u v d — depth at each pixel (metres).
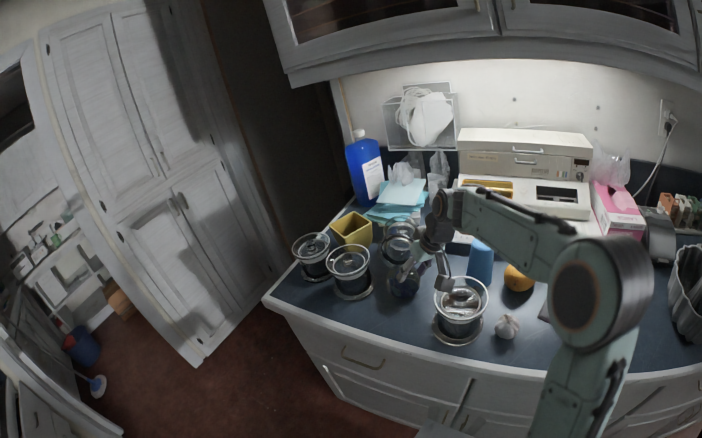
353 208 0.949
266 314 1.740
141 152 1.111
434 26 0.409
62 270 1.914
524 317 0.412
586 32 0.242
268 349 1.479
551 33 0.292
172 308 1.299
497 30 0.351
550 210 0.543
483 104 0.693
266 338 1.558
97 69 0.822
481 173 0.677
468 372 0.382
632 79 0.341
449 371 0.410
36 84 0.579
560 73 0.500
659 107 0.300
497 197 0.230
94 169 0.905
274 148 1.740
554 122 0.584
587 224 0.479
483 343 0.406
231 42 1.344
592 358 0.081
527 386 0.320
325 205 2.263
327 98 2.404
